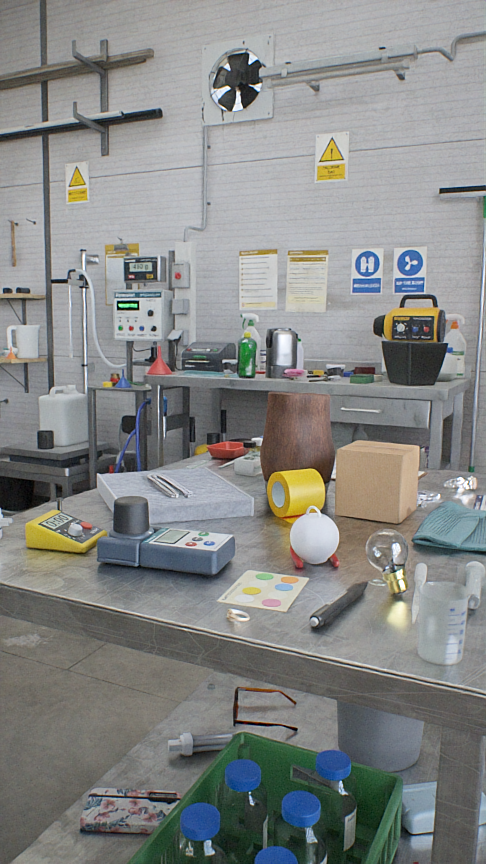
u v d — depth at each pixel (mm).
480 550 881
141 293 3369
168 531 848
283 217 3316
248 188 3373
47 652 2268
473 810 573
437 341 2793
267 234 3363
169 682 2089
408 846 1096
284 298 3369
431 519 977
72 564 817
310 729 1424
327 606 669
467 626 659
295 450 1123
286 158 3270
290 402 1116
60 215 3885
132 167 3641
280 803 1179
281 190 3302
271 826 1123
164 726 1427
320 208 3231
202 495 1055
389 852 1039
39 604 735
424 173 3008
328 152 3175
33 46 3815
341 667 590
